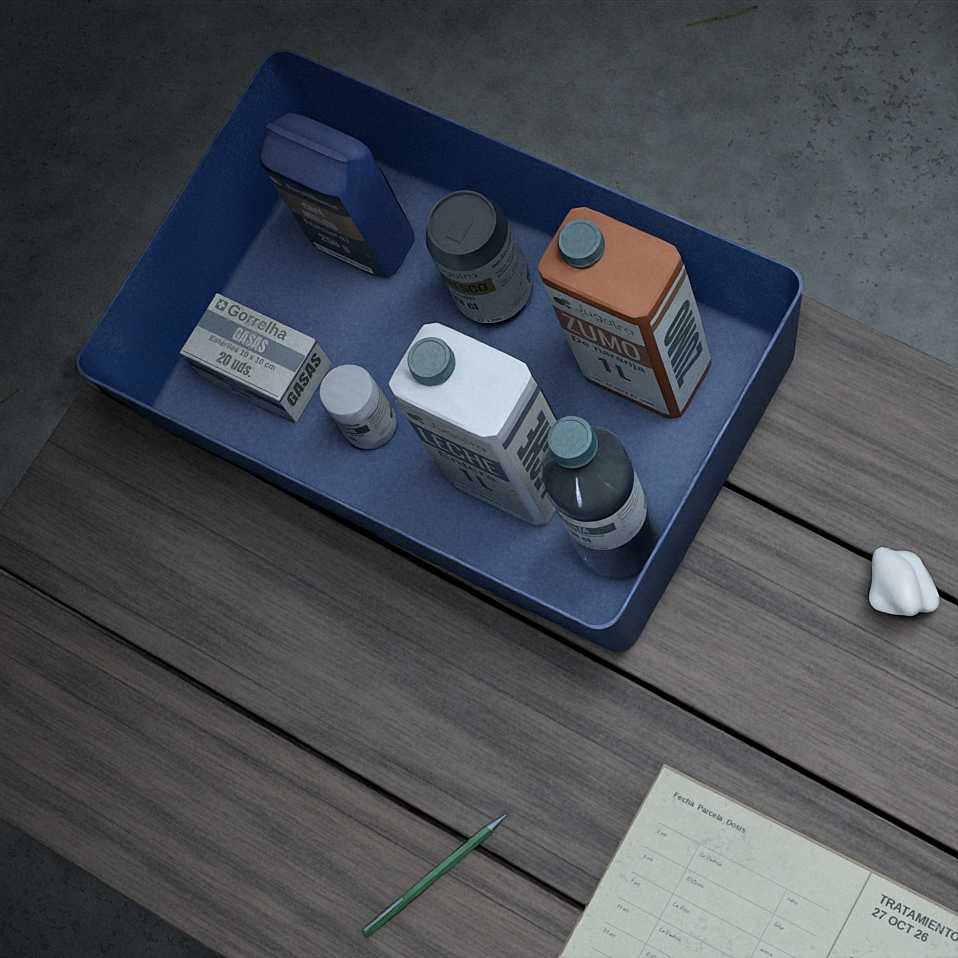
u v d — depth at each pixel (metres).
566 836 1.510
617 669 1.551
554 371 1.609
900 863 1.471
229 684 1.578
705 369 1.581
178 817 1.554
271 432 1.628
